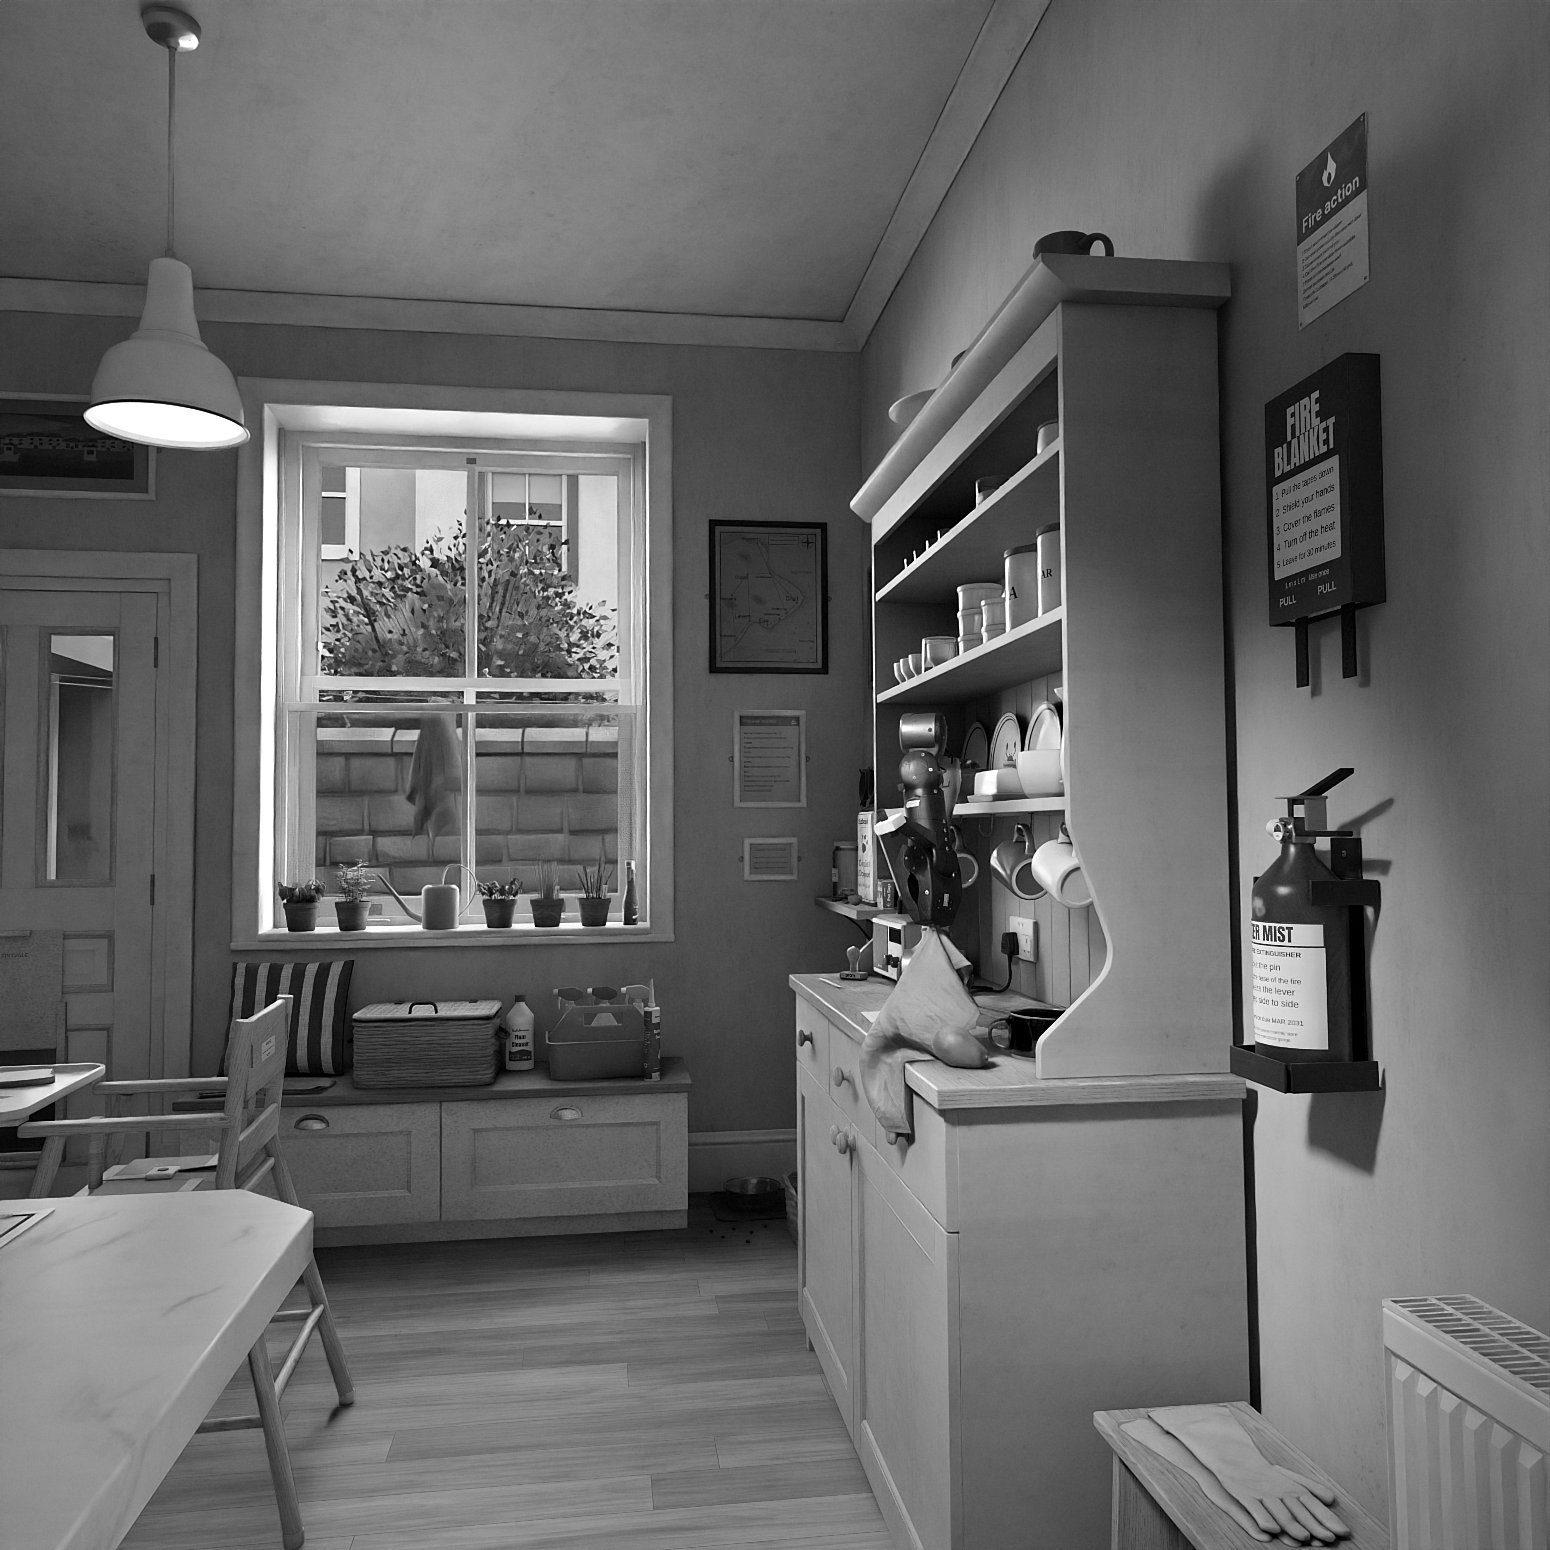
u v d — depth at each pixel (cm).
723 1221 385.3
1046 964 246.8
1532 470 123.3
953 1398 167.2
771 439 434.5
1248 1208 177.1
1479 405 130.7
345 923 408.4
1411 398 141.6
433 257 382.0
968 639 238.6
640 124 310.8
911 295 368.1
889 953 278.4
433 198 346.6
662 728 423.3
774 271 392.7
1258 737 174.1
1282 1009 147.9
